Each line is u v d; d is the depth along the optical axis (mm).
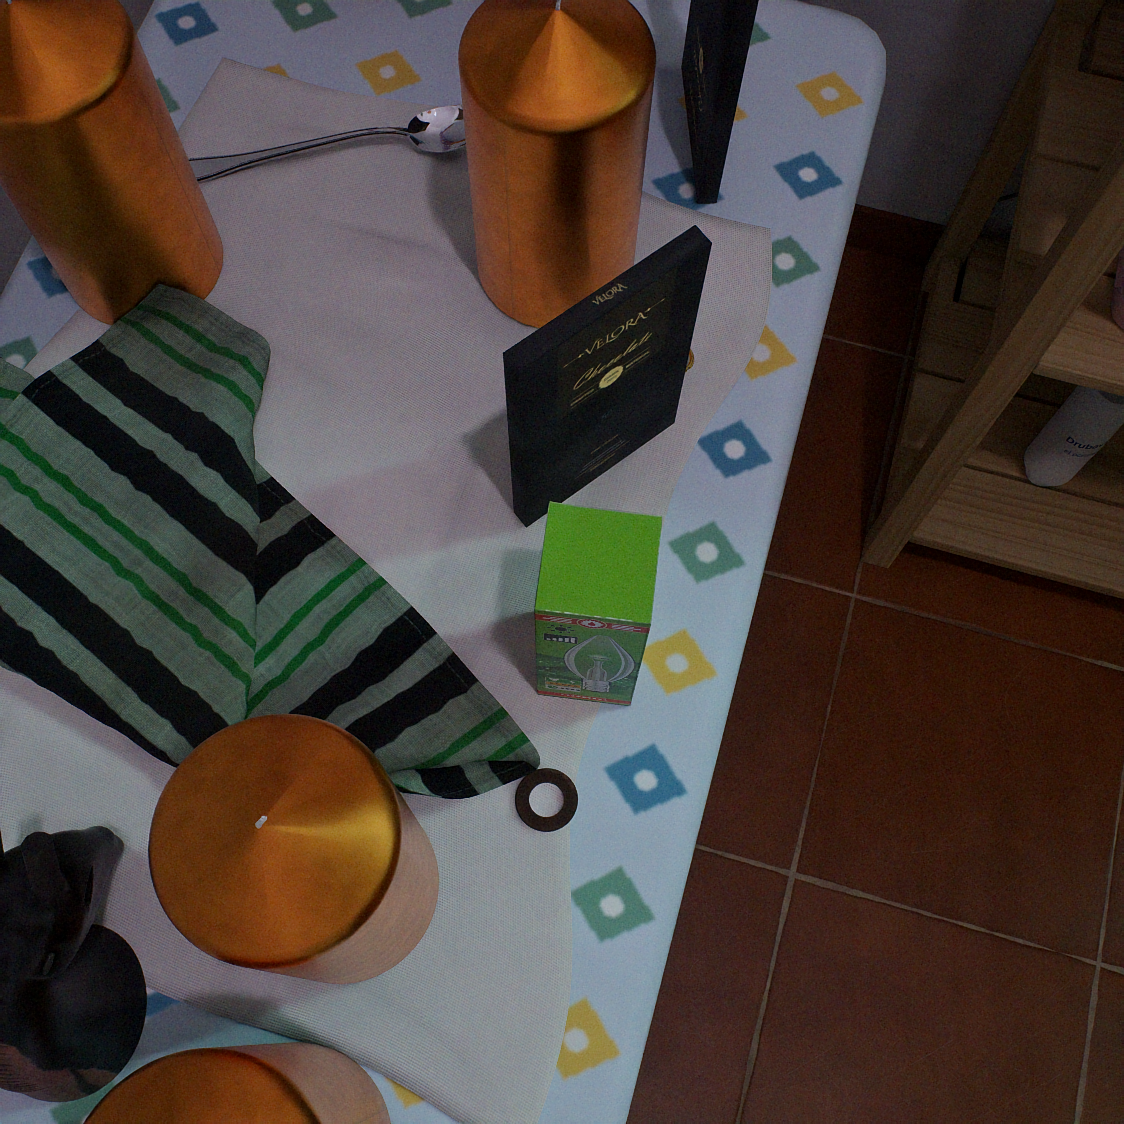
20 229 886
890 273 1626
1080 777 1400
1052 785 1396
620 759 490
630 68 437
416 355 551
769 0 624
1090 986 1323
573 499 528
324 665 495
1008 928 1342
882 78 614
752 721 1417
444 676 489
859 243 1627
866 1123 1274
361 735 470
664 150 591
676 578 517
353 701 480
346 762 351
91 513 516
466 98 447
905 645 1451
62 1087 427
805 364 556
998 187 1409
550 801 483
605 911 470
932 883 1357
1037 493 1410
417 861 394
